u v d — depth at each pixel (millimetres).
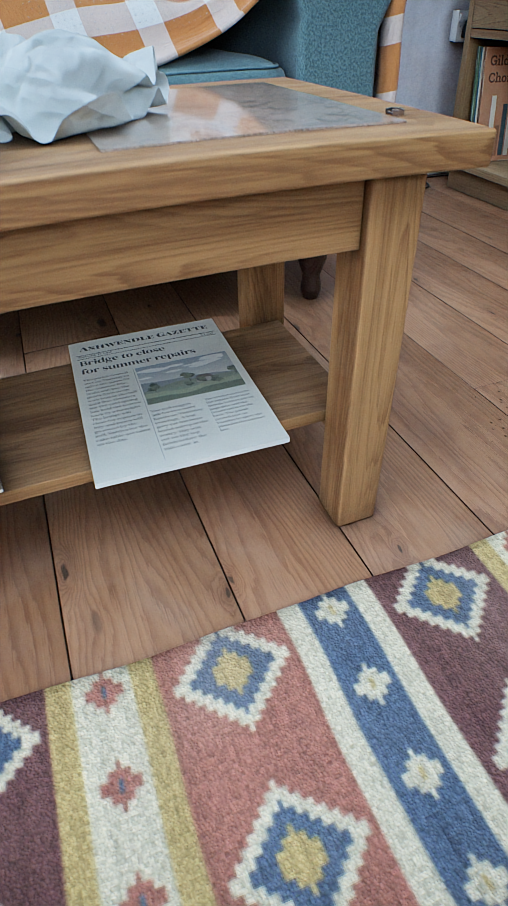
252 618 584
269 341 747
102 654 555
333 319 547
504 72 1581
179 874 405
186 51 773
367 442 603
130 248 397
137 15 760
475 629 560
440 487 727
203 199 357
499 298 1158
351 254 483
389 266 477
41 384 680
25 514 706
